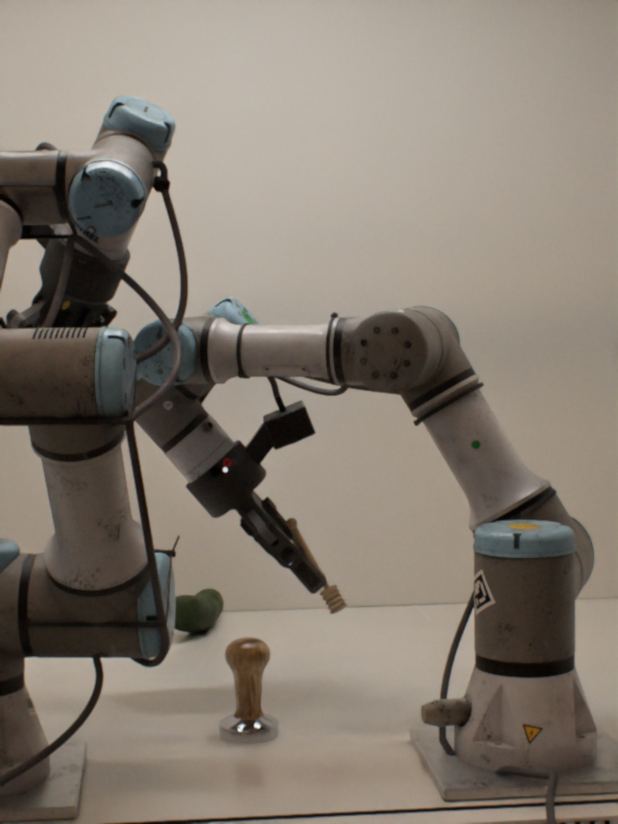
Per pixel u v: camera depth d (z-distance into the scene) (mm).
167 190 1358
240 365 1469
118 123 1378
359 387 1598
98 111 2014
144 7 2008
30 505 2048
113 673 1770
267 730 1502
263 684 1712
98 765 1438
